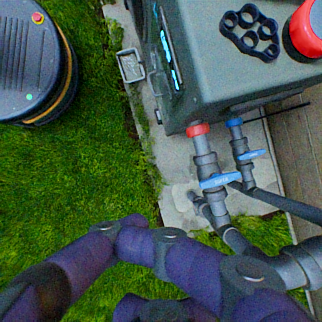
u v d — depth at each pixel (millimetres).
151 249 84
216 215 540
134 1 580
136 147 940
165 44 394
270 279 55
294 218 1017
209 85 263
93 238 84
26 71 681
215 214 542
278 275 57
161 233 89
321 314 1022
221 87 264
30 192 948
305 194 891
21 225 932
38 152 922
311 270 313
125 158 960
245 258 66
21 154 937
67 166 958
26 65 681
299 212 521
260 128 1024
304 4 234
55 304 55
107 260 83
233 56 264
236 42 258
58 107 826
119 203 958
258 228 1013
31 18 676
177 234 88
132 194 992
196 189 1003
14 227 947
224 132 1008
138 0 504
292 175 940
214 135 1003
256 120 1020
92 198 975
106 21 937
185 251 74
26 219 911
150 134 974
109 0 897
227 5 261
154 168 982
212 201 522
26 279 56
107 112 966
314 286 312
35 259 961
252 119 982
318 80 387
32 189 945
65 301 58
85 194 964
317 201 834
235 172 469
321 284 312
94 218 979
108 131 969
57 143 950
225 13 248
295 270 325
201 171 525
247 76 267
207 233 1025
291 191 980
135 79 924
